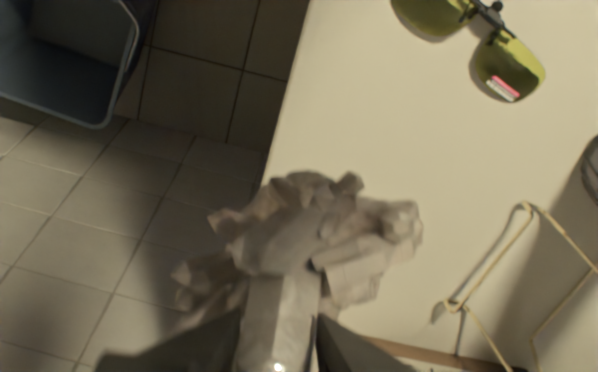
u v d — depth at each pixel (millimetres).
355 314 623
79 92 1338
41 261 1008
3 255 996
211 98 1497
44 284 965
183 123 1527
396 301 614
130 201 1221
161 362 140
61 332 890
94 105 1318
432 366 610
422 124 540
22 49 1400
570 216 564
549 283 594
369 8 503
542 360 632
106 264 1044
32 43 1435
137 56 1409
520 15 496
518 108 528
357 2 502
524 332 619
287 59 1446
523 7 493
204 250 1146
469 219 573
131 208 1202
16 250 1015
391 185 565
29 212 1111
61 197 1175
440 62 517
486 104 528
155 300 999
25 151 1283
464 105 530
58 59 1417
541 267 588
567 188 554
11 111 1414
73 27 1445
